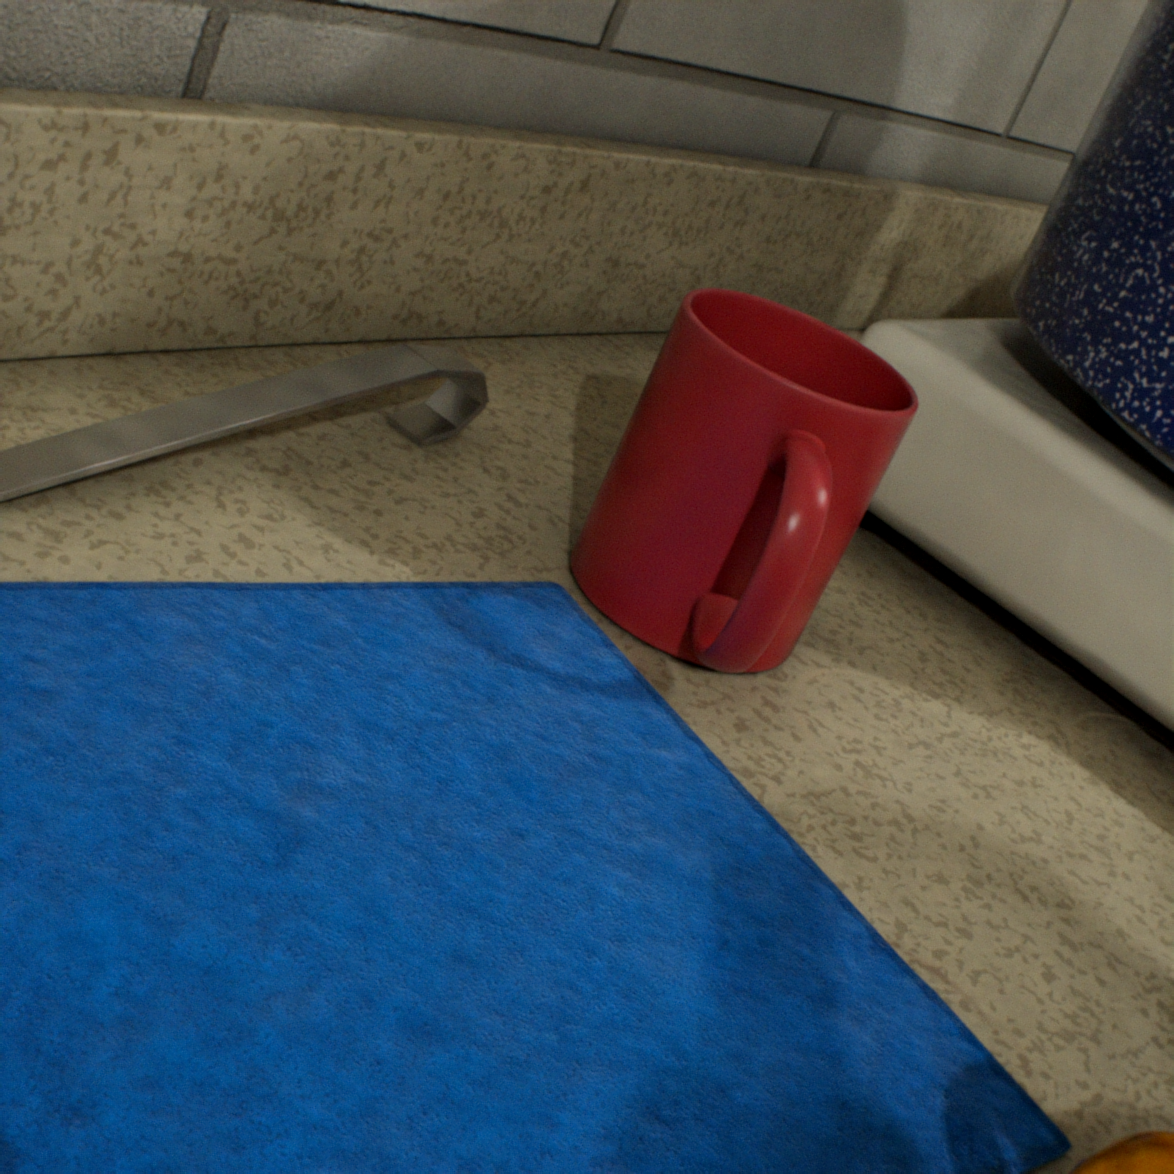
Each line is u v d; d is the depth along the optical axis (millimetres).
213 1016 312
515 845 398
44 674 381
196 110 514
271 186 553
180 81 523
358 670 437
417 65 598
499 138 628
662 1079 345
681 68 713
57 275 507
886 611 611
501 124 652
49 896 320
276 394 515
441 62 606
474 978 351
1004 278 1050
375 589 477
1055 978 441
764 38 744
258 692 410
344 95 581
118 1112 282
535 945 369
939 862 471
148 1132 280
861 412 476
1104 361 594
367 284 620
